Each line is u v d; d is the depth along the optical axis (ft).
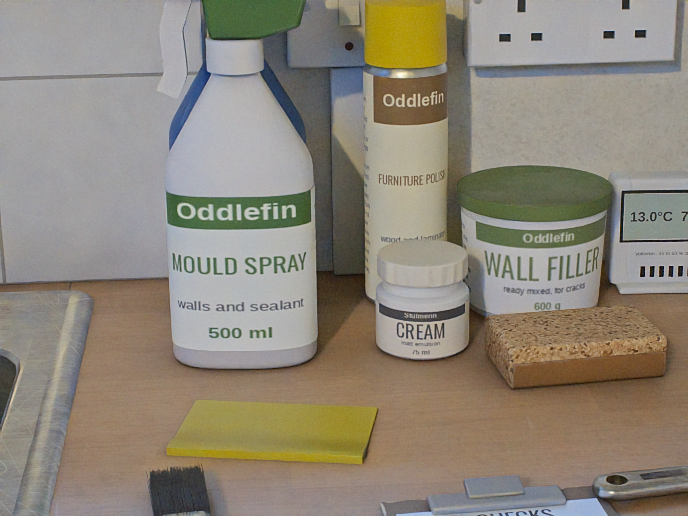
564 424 3.037
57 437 2.987
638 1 3.645
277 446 2.928
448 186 3.877
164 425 3.059
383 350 3.387
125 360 3.376
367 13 3.493
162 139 3.763
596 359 3.203
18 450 2.944
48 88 3.705
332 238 3.864
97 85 3.711
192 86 3.483
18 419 3.076
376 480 2.823
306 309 3.297
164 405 3.149
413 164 3.534
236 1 3.112
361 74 3.717
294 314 3.283
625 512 2.696
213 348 3.295
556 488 2.724
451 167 3.862
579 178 3.648
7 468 2.873
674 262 3.724
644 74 3.825
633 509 2.706
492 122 3.835
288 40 3.657
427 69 3.484
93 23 3.665
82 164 3.767
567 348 3.187
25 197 3.782
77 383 3.262
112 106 3.729
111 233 3.825
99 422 3.077
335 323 3.567
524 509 2.688
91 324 3.583
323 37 3.657
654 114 3.858
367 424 3.035
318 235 3.891
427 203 3.573
